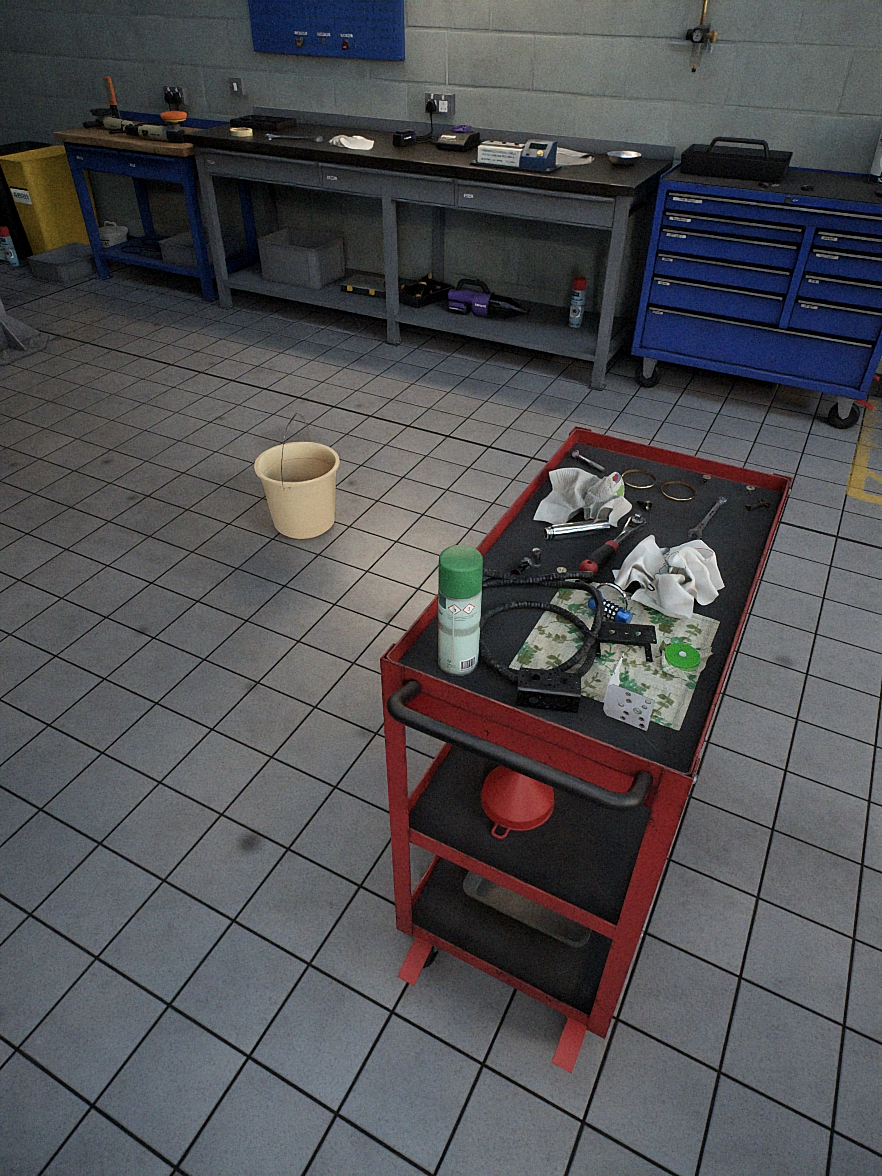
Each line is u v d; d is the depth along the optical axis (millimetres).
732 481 1476
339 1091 1412
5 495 2962
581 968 1448
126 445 3271
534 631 1140
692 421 3480
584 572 1211
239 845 1802
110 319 4404
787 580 2589
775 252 3136
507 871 1255
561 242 3990
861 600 2511
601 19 3372
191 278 4976
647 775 926
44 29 4737
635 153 3487
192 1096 1404
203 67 4384
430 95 3841
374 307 4131
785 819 1867
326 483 2626
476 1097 1406
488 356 4033
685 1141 1356
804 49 3109
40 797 1900
